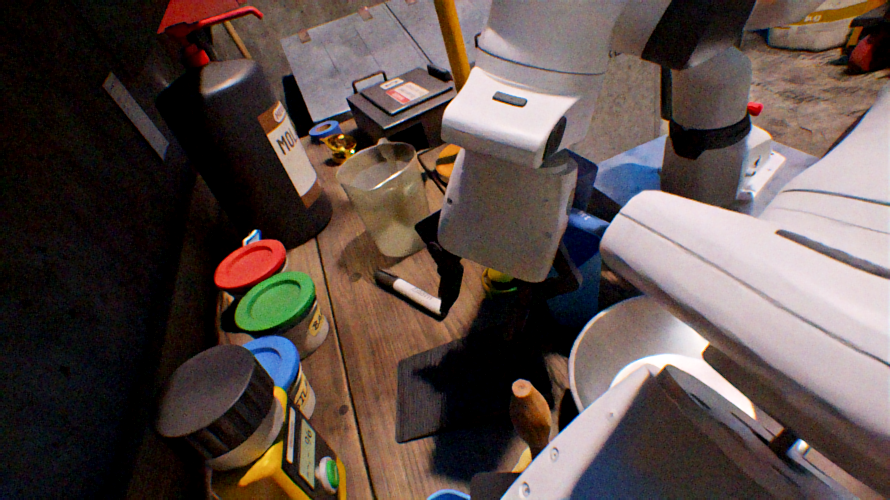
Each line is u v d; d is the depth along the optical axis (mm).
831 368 72
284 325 534
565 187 340
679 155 800
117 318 520
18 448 371
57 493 382
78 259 502
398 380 519
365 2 2017
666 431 145
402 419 478
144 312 577
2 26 614
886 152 121
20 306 416
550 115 275
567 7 269
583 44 283
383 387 518
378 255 712
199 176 933
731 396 411
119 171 672
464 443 445
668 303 97
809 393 74
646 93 1969
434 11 1857
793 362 75
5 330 397
